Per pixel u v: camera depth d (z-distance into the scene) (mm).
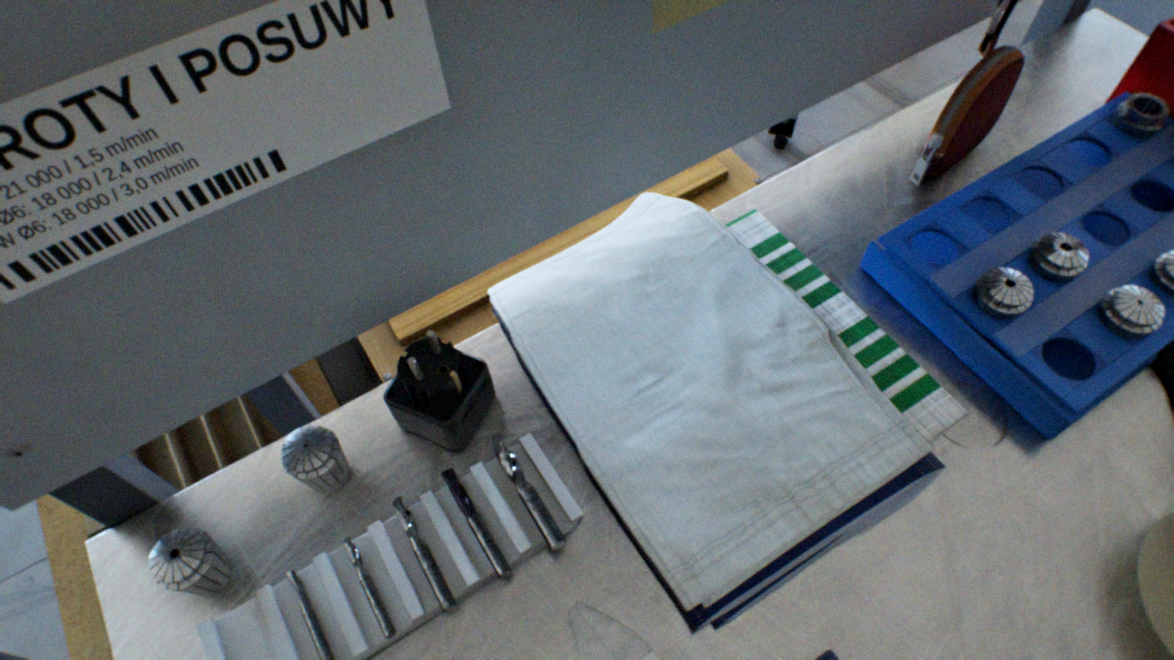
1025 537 401
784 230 528
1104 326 437
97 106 255
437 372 411
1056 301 449
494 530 406
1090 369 451
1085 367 452
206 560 380
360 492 432
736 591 386
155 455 1222
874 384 446
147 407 370
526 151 388
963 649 371
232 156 297
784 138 1790
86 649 1058
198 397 385
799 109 504
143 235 300
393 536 406
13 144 249
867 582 391
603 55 370
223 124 285
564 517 408
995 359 436
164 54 255
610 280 494
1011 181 505
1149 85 544
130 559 415
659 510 408
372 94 312
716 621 381
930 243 511
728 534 399
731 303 480
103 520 419
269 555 413
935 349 468
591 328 476
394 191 358
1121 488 413
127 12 240
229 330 364
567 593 395
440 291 432
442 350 419
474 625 388
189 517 428
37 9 226
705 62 416
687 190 1223
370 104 315
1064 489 414
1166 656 365
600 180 440
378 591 390
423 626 389
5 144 247
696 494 412
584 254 522
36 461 355
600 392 451
